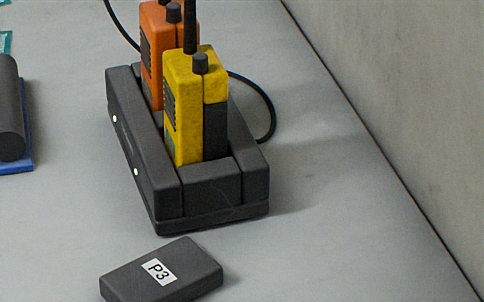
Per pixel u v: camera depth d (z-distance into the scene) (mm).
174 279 986
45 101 1226
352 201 1073
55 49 1297
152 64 1081
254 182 1037
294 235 1046
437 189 1021
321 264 1016
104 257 1044
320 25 1233
